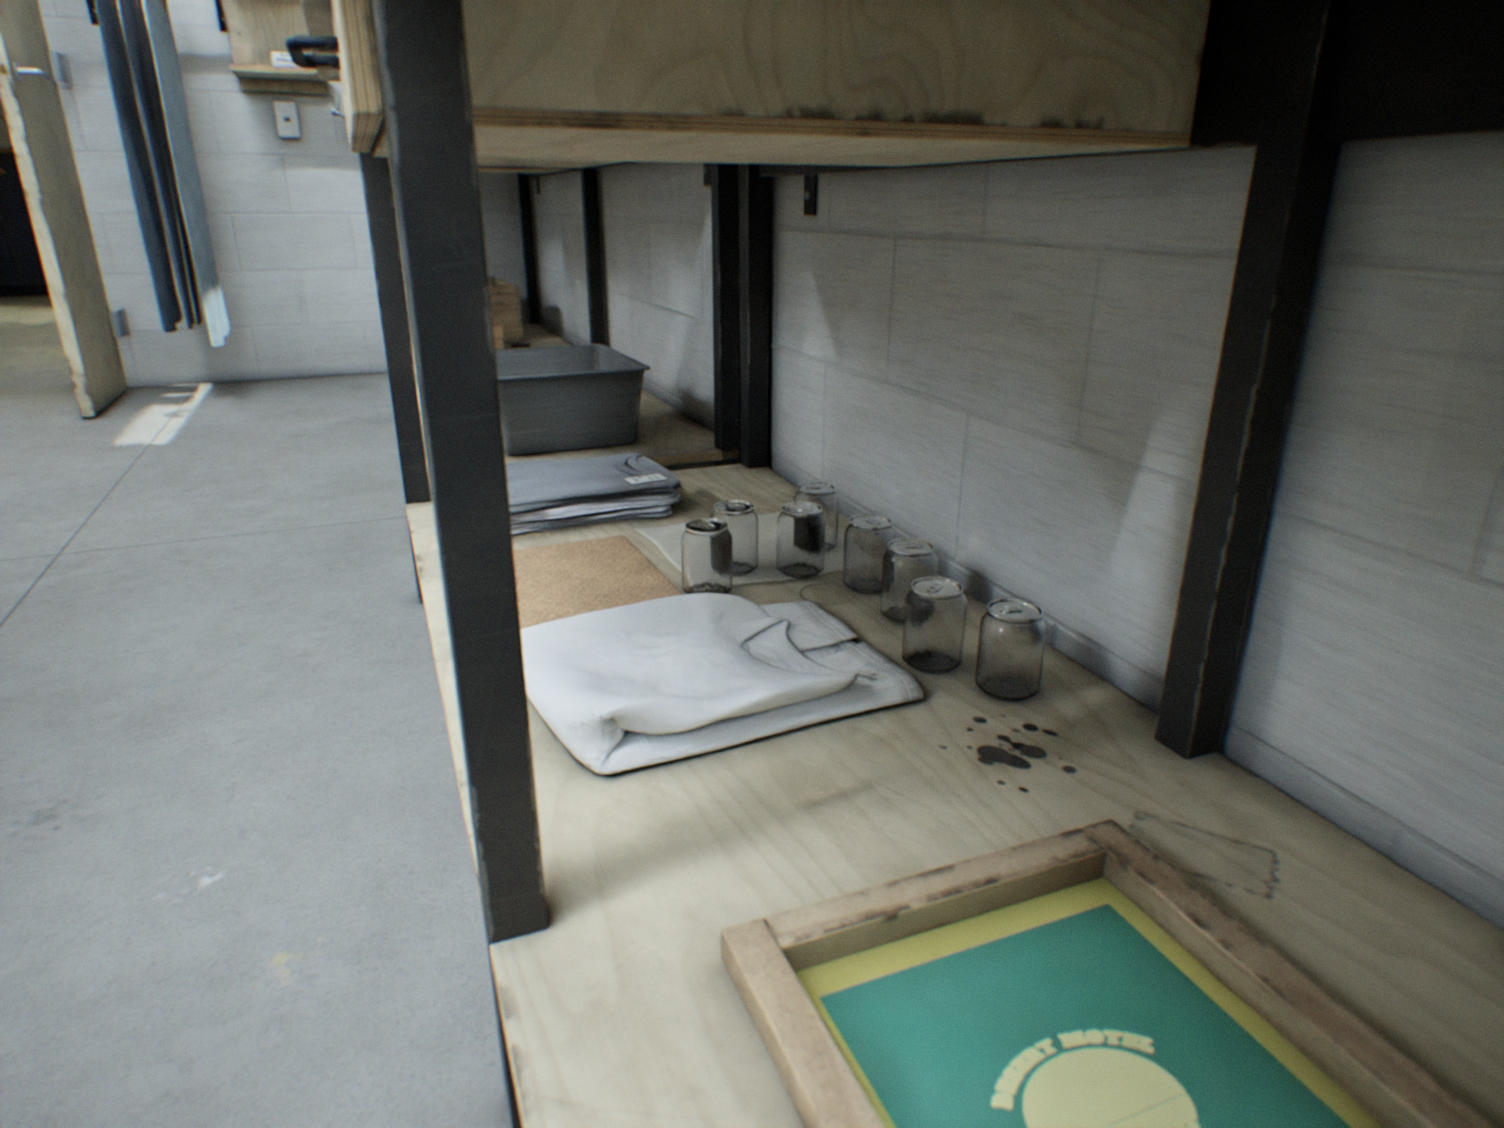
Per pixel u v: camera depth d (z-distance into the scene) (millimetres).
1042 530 1074
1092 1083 535
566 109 572
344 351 3770
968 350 1161
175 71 3134
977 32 652
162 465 2485
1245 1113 518
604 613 1024
